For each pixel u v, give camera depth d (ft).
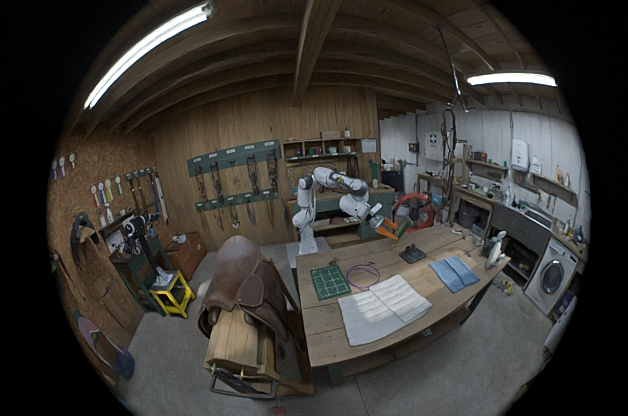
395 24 1.993
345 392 2.367
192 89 3.794
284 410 1.733
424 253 3.154
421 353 2.887
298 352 3.160
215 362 1.227
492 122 4.545
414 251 3.287
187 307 4.722
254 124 6.887
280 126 7.168
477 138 5.991
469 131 6.403
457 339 2.789
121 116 2.209
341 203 3.103
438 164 9.883
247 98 6.316
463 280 2.138
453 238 3.453
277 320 1.992
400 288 2.346
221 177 7.464
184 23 0.703
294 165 7.922
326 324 2.019
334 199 7.244
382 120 15.710
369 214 2.850
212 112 6.167
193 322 4.125
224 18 1.373
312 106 7.056
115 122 2.150
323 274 3.020
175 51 1.489
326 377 2.825
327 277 2.934
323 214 8.814
